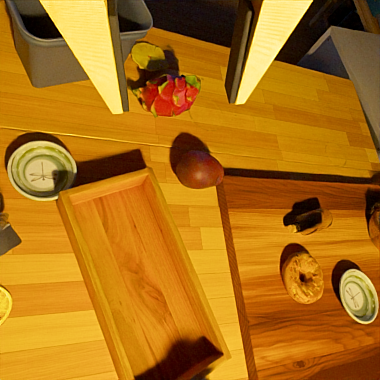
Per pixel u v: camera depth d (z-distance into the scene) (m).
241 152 0.761
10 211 0.521
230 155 0.745
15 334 0.467
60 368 0.474
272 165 0.787
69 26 0.079
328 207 0.768
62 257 0.527
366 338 0.676
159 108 0.656
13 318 0.473
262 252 0.648
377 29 2.301
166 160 0.671
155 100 0.649
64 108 0.621
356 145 0.949
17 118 0.579
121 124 0.659
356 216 0.796
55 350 0.479
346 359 0.638
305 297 0.618
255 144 0.789
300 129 0.874
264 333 0.588
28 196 0.517
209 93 0.787
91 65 0.089
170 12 2.204
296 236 0.698
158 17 2.141
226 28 2.383
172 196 0.647
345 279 0.694
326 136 0.908
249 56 0.095
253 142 0.788
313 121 0.908
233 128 0.778
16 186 0.515
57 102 0.620
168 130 0.700
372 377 0.647
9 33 0.630
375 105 1.168
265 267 0.638
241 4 0.090
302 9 0.085
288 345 0.598
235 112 0.799
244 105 0.821
